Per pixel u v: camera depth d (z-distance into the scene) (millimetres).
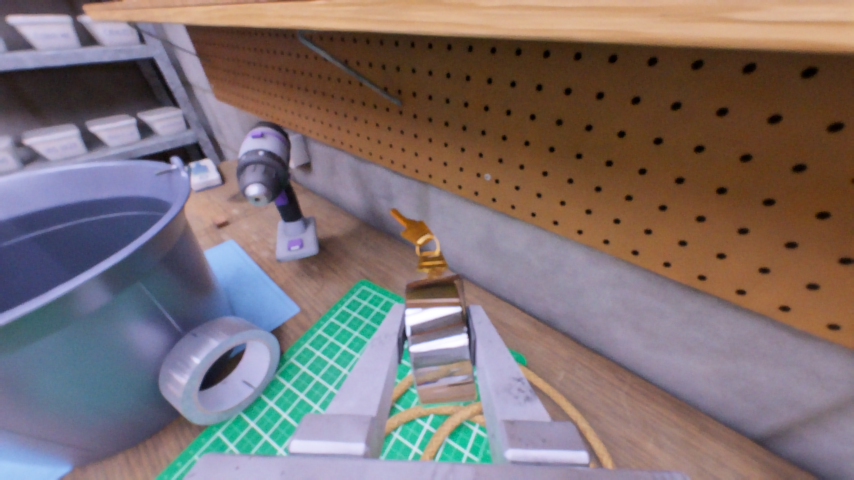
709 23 73
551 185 290
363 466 64
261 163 351
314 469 63
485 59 271
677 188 224
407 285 162
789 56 161
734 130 189
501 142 302
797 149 176
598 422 332
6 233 337
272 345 354
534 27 98
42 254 363
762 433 320
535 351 401
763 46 70
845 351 240
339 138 497
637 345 366
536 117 267
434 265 225
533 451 73
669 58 192
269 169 345
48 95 997
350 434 77
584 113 240
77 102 1051
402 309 156
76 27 985
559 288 402
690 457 305
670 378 358
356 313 449
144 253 249
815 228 187
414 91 343
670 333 330
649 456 306
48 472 298
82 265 394
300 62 463
